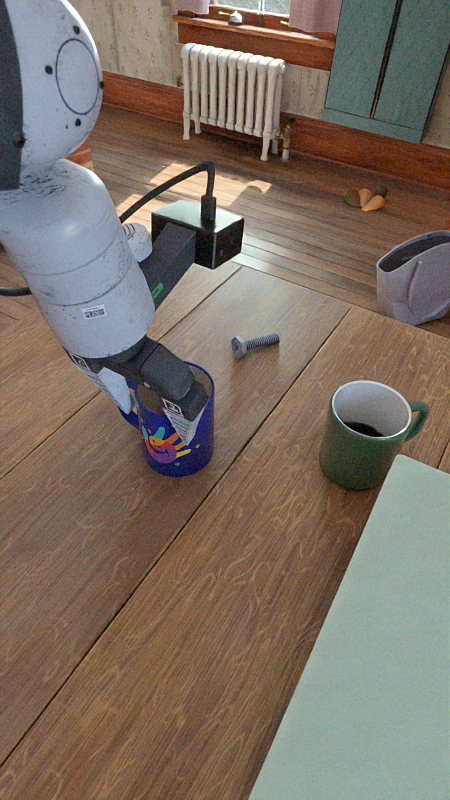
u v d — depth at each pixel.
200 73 3.195
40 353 0.692
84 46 0.215
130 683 0.416
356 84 2.643
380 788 0.280
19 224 0.271
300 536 0.512
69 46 0.207
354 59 2.583
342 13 2.495
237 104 2.973
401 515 0.400
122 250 0.312
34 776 0.372
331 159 3.068
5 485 0.544
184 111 3.170
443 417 0.630
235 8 2.899
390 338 0.735
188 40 3.088
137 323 0.348
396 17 2.389
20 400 0.630
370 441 0.484
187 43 3.102
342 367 0.689
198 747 0.387
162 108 3.468
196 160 3.042
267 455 0.582
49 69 0.201
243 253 2.320
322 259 2.304
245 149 3.183
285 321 0.756
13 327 0.729
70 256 0.283
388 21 2.413
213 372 0.675
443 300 1.954
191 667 0.426
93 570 0.482
